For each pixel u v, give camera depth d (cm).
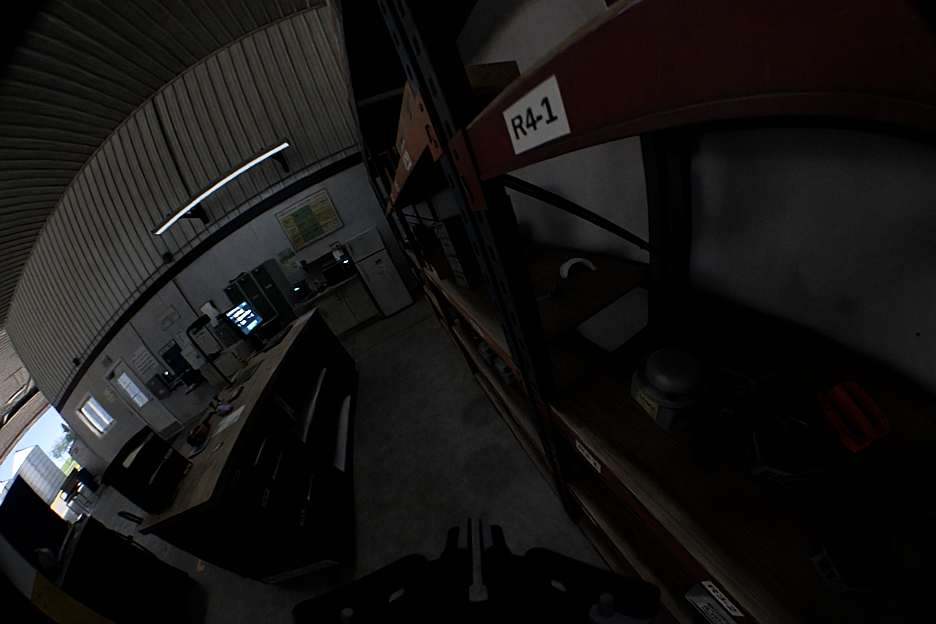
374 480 146.4
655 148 37.6
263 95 229.4
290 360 188.4
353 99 70.9
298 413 154.6
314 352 195.6
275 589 84.0
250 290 300.0
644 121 7.0
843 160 12.3
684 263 46.1
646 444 28.4
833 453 13.1
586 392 39.7
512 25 48.6
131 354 243.5
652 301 58.6
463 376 211.8
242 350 321.0
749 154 26.0
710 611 19.9
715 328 38.5
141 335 250.0
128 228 189.2
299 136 282.1
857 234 14.4
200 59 147.8
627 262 67.8
